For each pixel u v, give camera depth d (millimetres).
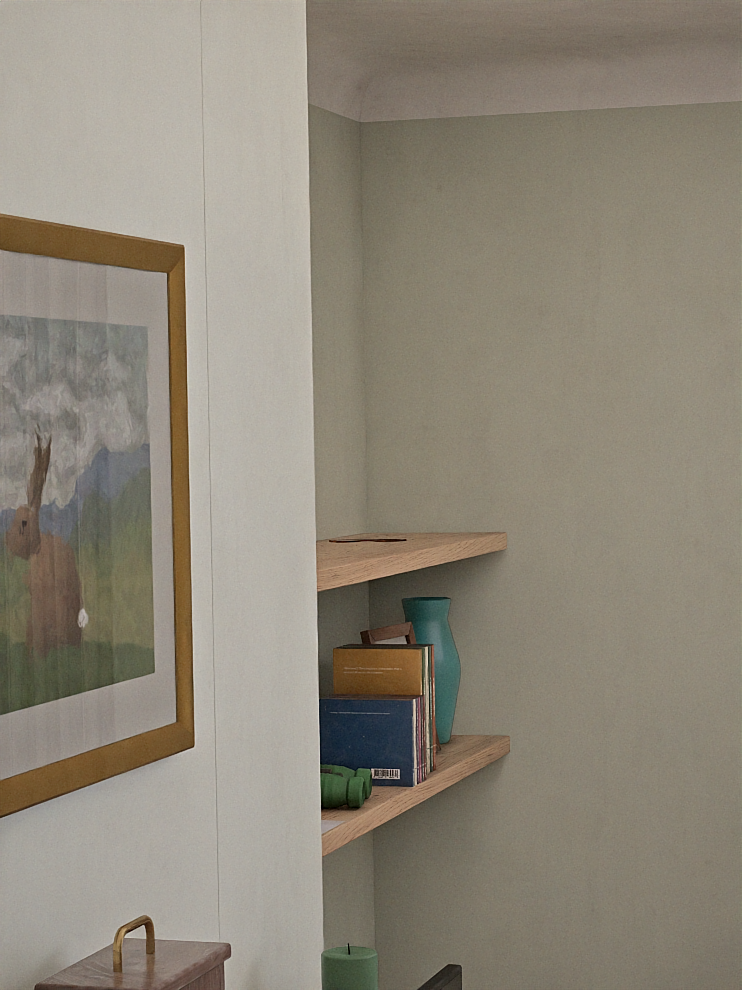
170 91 2343
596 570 4037
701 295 3968
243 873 2520
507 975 4108
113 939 2196
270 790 2602
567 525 4049
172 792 2335
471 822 4117
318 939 2752
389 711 3527
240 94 2528
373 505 4147
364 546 3681
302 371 2713
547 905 4083
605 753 4044
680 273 3977
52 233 2030
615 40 3832
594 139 4011
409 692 3614
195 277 2402
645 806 4028
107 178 2196
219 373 2464
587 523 4039
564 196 4029
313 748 2740
